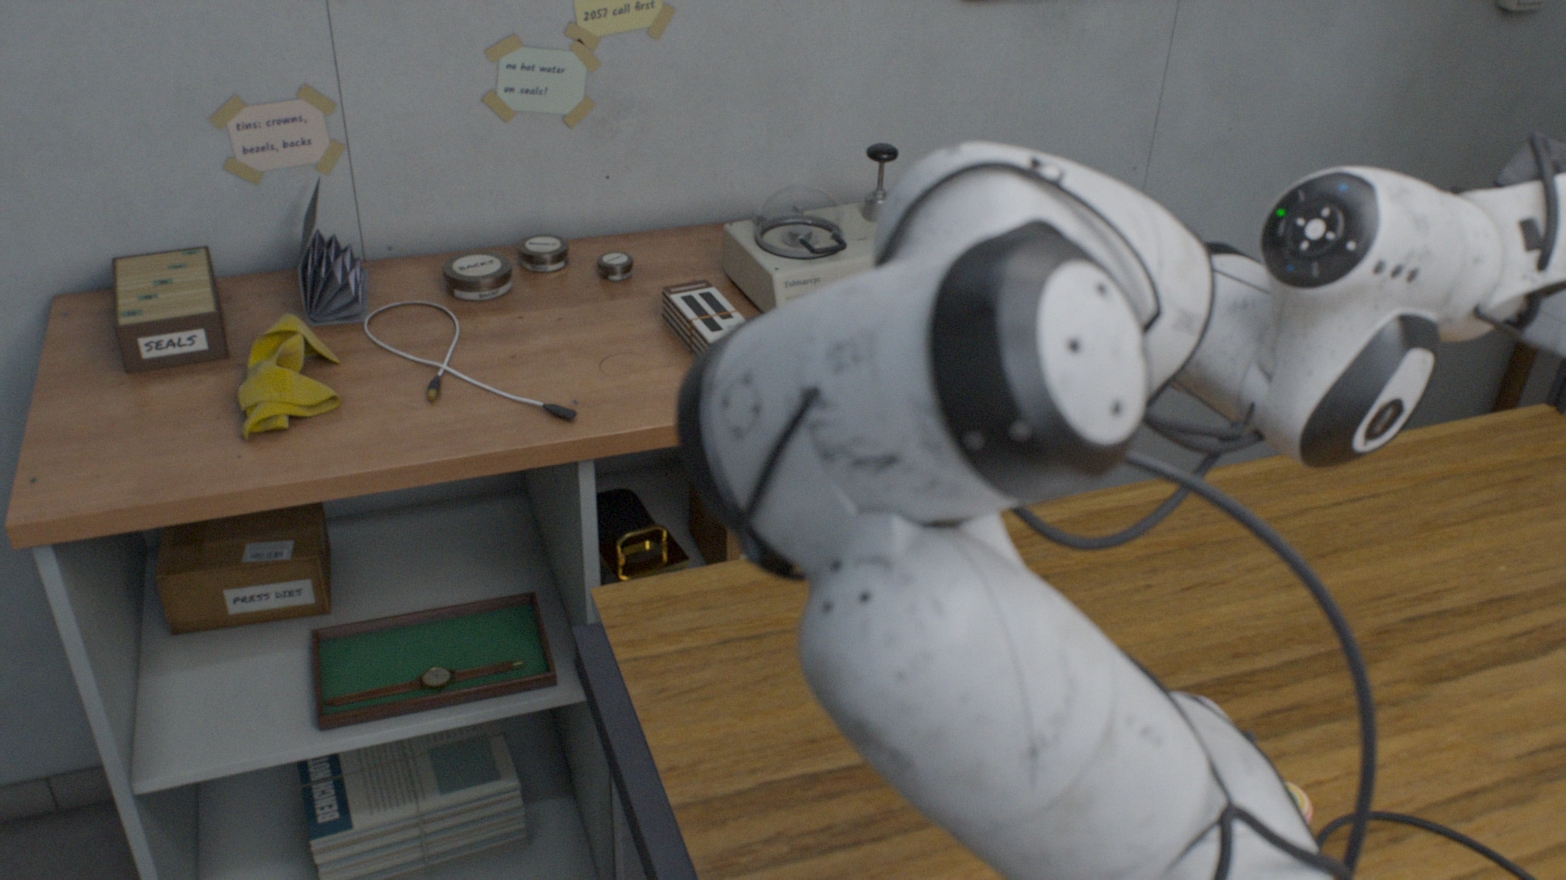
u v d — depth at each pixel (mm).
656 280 1821
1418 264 772
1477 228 819
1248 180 2284
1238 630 1386
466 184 1842
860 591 536
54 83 1611
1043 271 495
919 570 531
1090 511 1551
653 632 1352
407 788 1909
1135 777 564
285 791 2071
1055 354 486
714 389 591
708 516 1905
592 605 1408
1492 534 1541
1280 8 2125
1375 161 2354
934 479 519
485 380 1589
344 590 1884
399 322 1699
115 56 1618
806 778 1198
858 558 548
